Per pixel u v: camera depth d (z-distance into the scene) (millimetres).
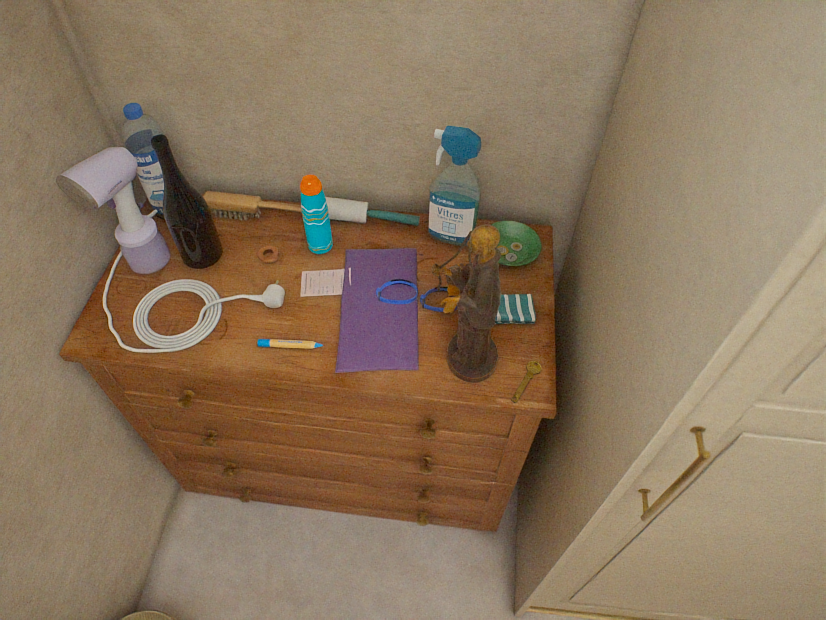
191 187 1113
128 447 1495
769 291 485
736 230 543
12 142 994
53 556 1218
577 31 992
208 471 1547
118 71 1160
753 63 535
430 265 1249
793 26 467
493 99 1116
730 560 1076
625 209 938
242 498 1597
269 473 1508
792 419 656
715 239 588
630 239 894
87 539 1342
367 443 1279
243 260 1251
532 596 1407
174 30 1077
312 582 1661
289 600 1631
